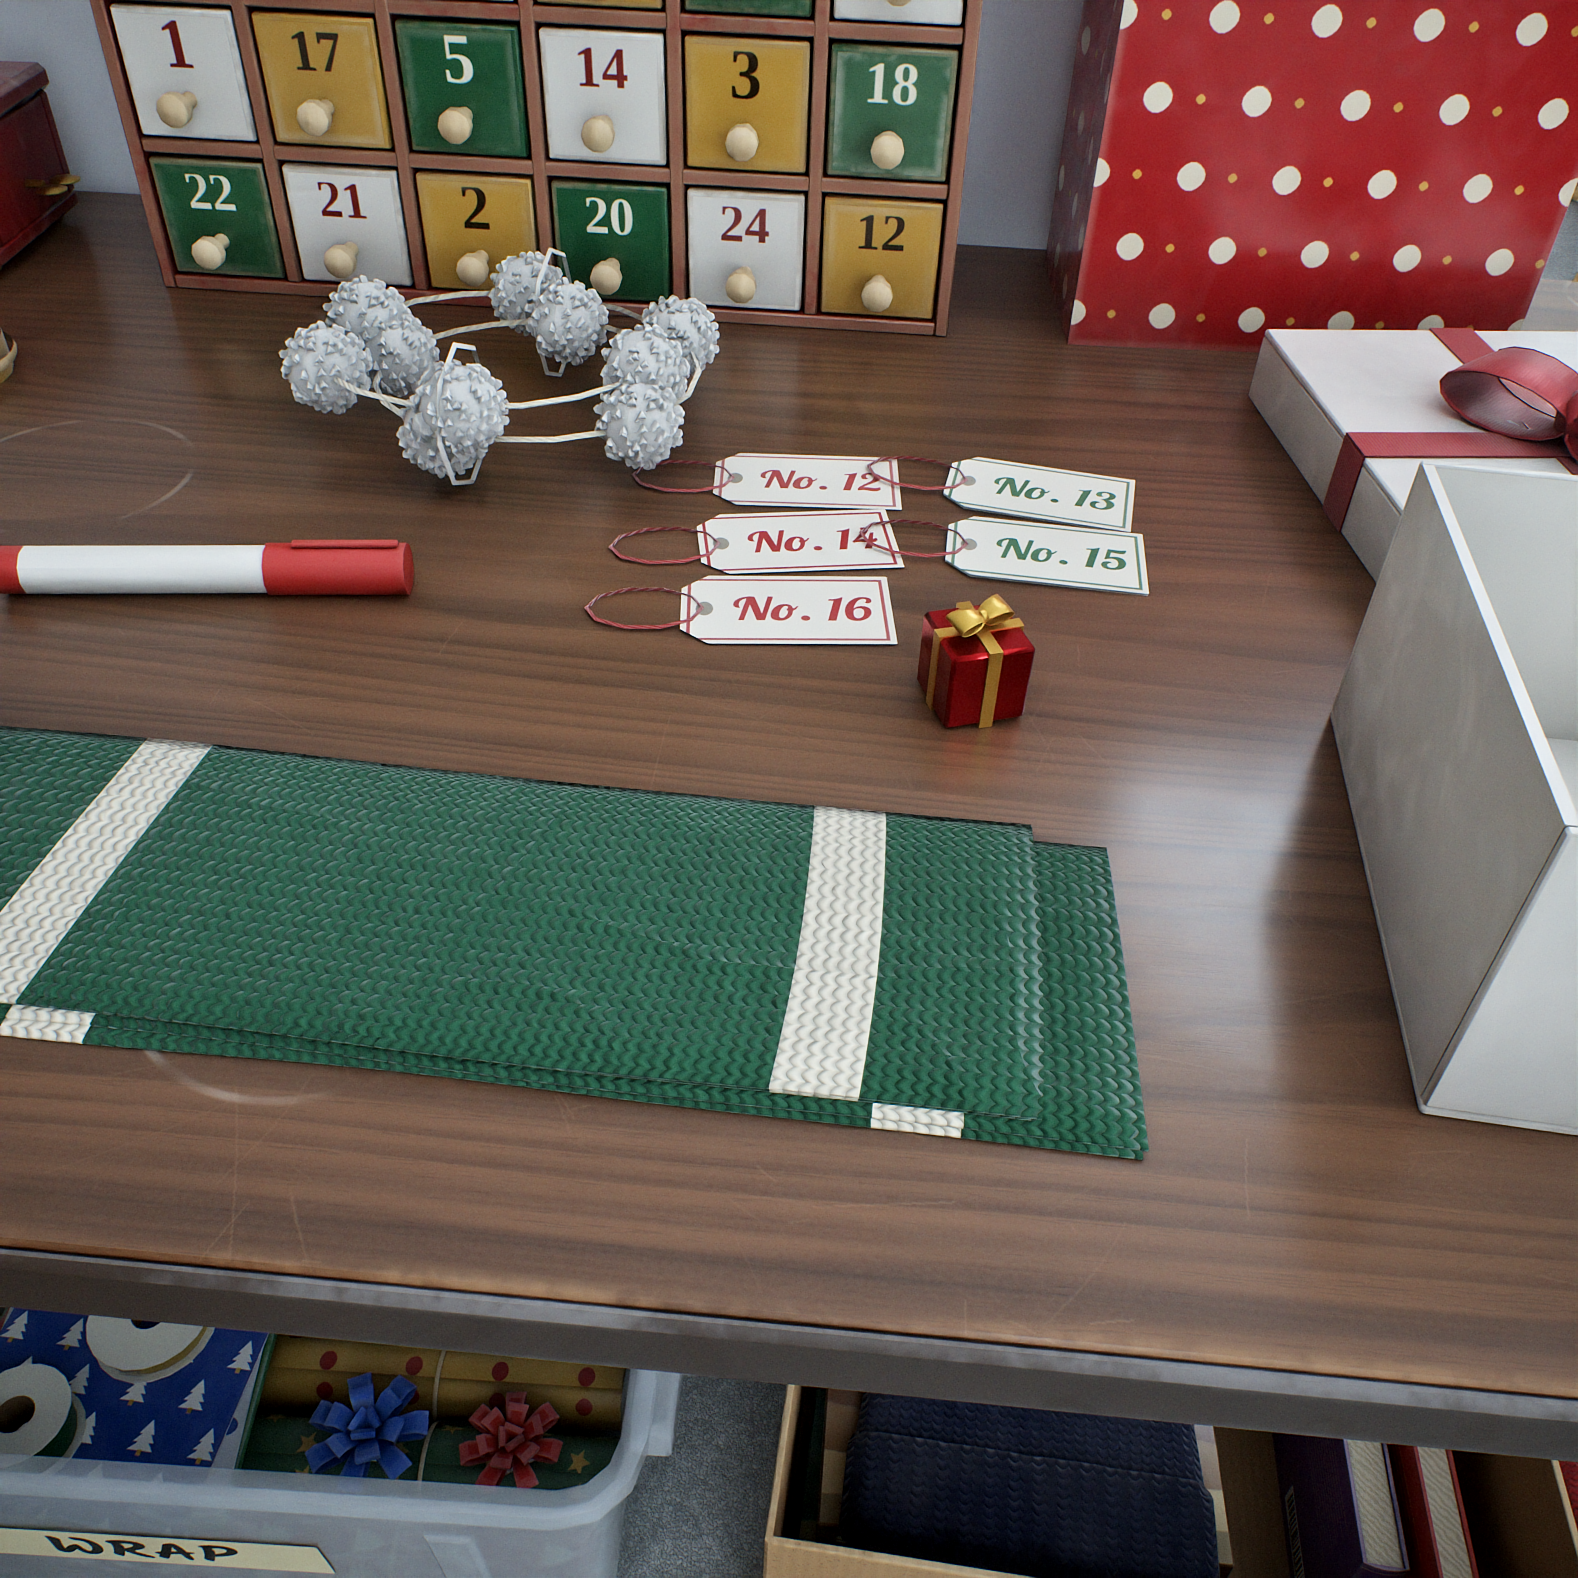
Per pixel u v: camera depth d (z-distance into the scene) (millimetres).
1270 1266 286
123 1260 281
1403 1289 283
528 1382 959
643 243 620
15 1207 287
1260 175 583
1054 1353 271
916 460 545
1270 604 474
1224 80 560
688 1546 934
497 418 489
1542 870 268
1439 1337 275
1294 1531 926
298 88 590
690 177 601
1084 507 519
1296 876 374
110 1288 282
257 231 632
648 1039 317
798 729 415
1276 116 568
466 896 349
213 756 391
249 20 576
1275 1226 293
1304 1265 286
